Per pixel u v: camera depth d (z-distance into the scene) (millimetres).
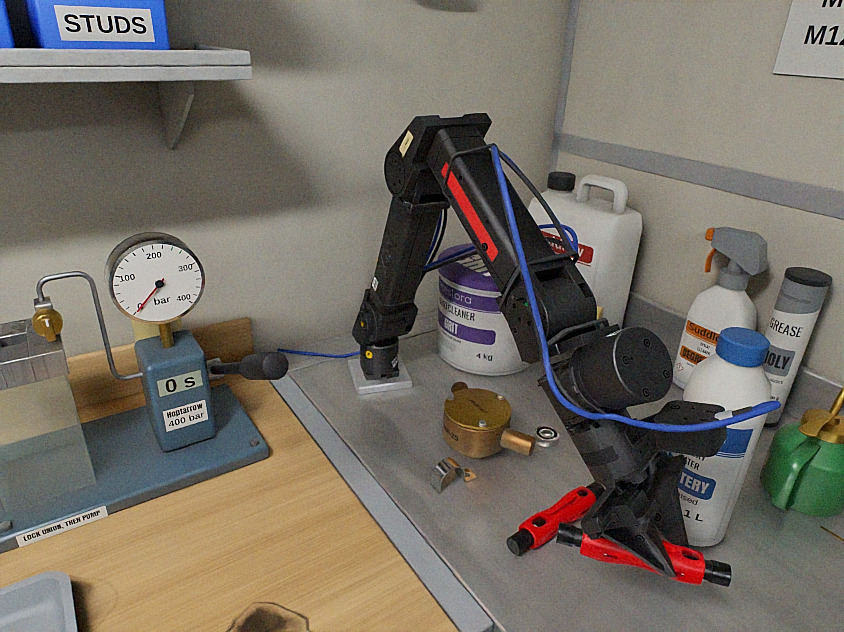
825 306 827
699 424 436
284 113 860
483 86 1037
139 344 721
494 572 613
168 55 582
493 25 1000
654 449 529
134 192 789
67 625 513
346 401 883
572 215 977
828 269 813
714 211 933
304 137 891
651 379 464
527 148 1152
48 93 695
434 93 987
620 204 956
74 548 623
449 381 943
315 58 854
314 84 868
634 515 476
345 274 1028
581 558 633
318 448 784
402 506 694
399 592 588
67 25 545
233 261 904
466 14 963
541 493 721
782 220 850
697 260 976
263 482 722
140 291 660
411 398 896
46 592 558
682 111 940
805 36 770
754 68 836
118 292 647
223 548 630
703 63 895
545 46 1079
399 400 890
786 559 641
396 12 895
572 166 1156
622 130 1042
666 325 1036
